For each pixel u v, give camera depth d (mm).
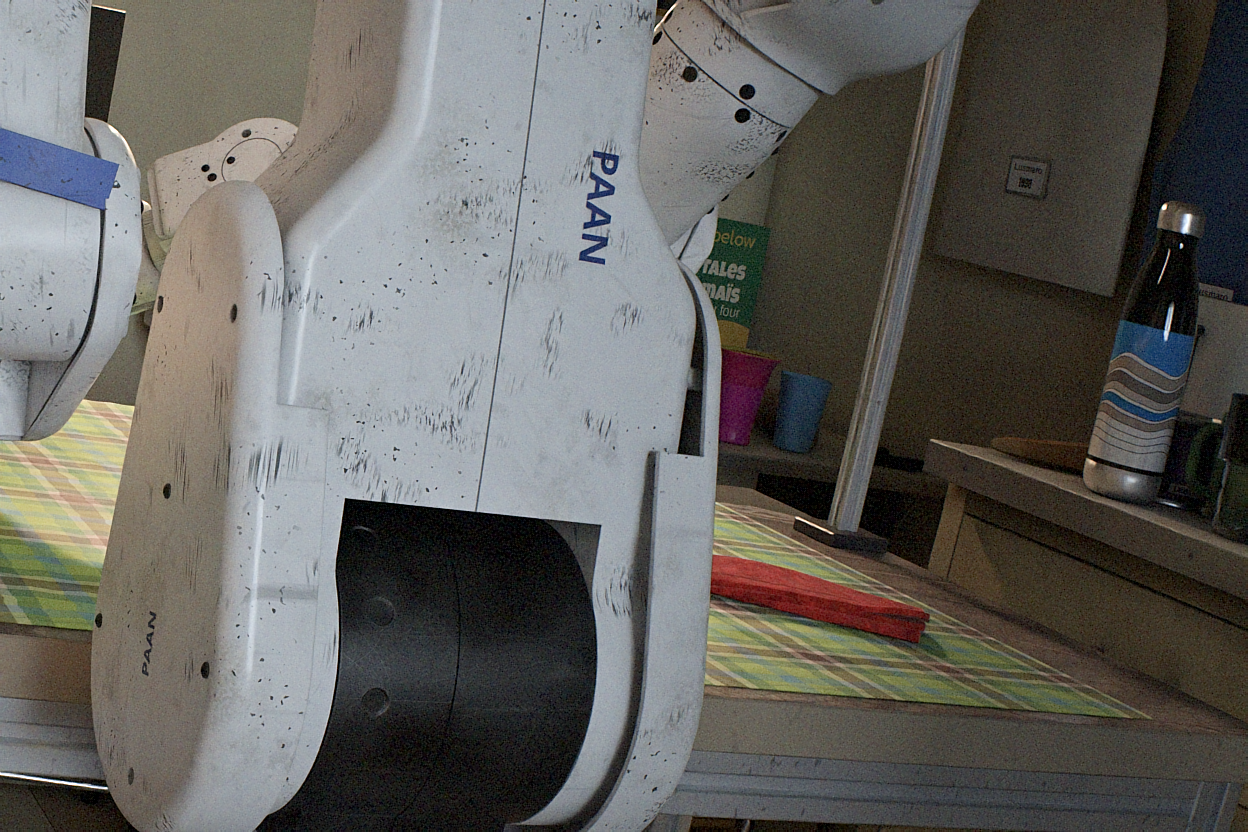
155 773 788
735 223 2990
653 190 997
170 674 783
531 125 770
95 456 1460
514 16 762
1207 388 1731
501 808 817
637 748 794
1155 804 1216
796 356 3034
